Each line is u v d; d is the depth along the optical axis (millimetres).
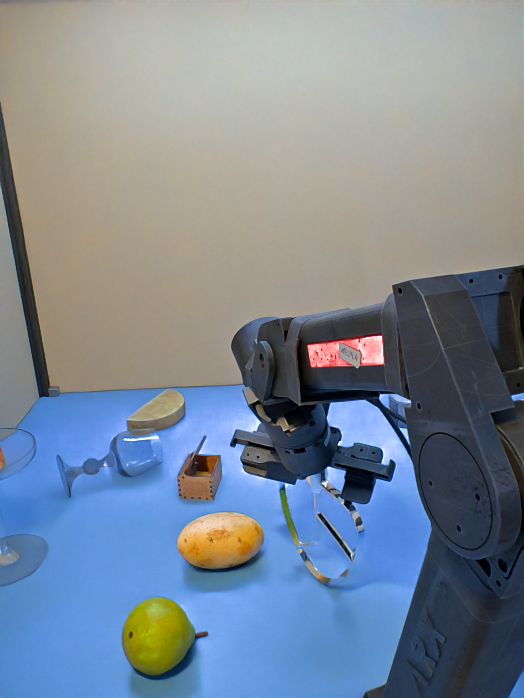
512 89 1101
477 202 1169
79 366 1273
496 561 253
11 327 1148
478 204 1170
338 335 368
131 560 775
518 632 293
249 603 695
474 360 243
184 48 1072
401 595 696
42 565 773
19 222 1164
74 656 636
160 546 798
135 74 1086
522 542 235
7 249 1146
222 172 1144
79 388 1290
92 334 1250
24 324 1212
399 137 1127
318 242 1191
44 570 764
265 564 756
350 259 1203
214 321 1243
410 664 344
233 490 914
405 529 808
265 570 746
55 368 1274
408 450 510
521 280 280
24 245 1180
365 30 1066
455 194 1163
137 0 1046
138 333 1250
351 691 582
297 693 582
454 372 239
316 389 455
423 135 1126
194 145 1127
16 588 736
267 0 1049
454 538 254
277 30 1064
